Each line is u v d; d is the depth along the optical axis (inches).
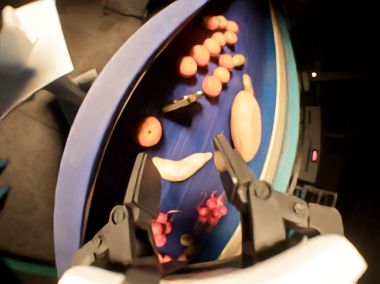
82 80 26.65
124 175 7.78
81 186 2.96
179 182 10.99
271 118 17.59
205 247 15.73
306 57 167.98
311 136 122.08
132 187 2.02
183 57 7.96
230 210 16.64
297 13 70.81
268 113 18.40
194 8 4.75
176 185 10.82
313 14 55.59
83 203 2.98
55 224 2.08
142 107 8.13
